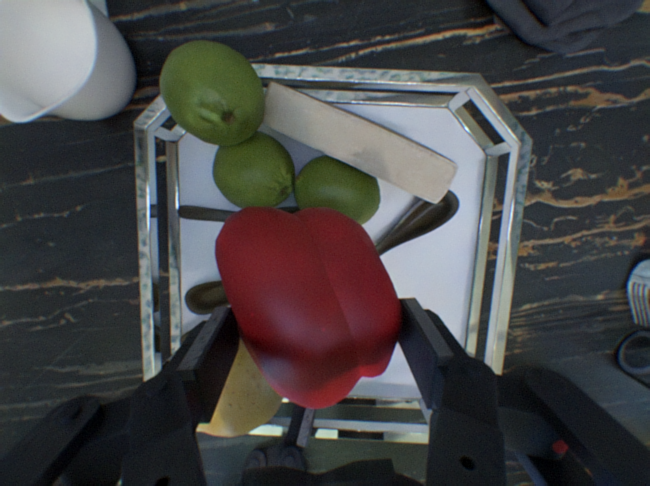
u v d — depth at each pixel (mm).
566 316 270
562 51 238
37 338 279
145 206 210
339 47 242
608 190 254
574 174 253
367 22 240
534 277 265
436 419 172
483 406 65
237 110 155
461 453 51
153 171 213
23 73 219
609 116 247
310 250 103
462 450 51
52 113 199
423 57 242
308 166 201
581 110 246
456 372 75
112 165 257
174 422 64
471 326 260
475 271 254
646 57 240
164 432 62
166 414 66
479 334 273
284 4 239
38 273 271
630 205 256
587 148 250
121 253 268
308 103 180
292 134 191
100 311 275
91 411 67
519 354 275
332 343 93
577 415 62
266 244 99
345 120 175
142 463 51
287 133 192
